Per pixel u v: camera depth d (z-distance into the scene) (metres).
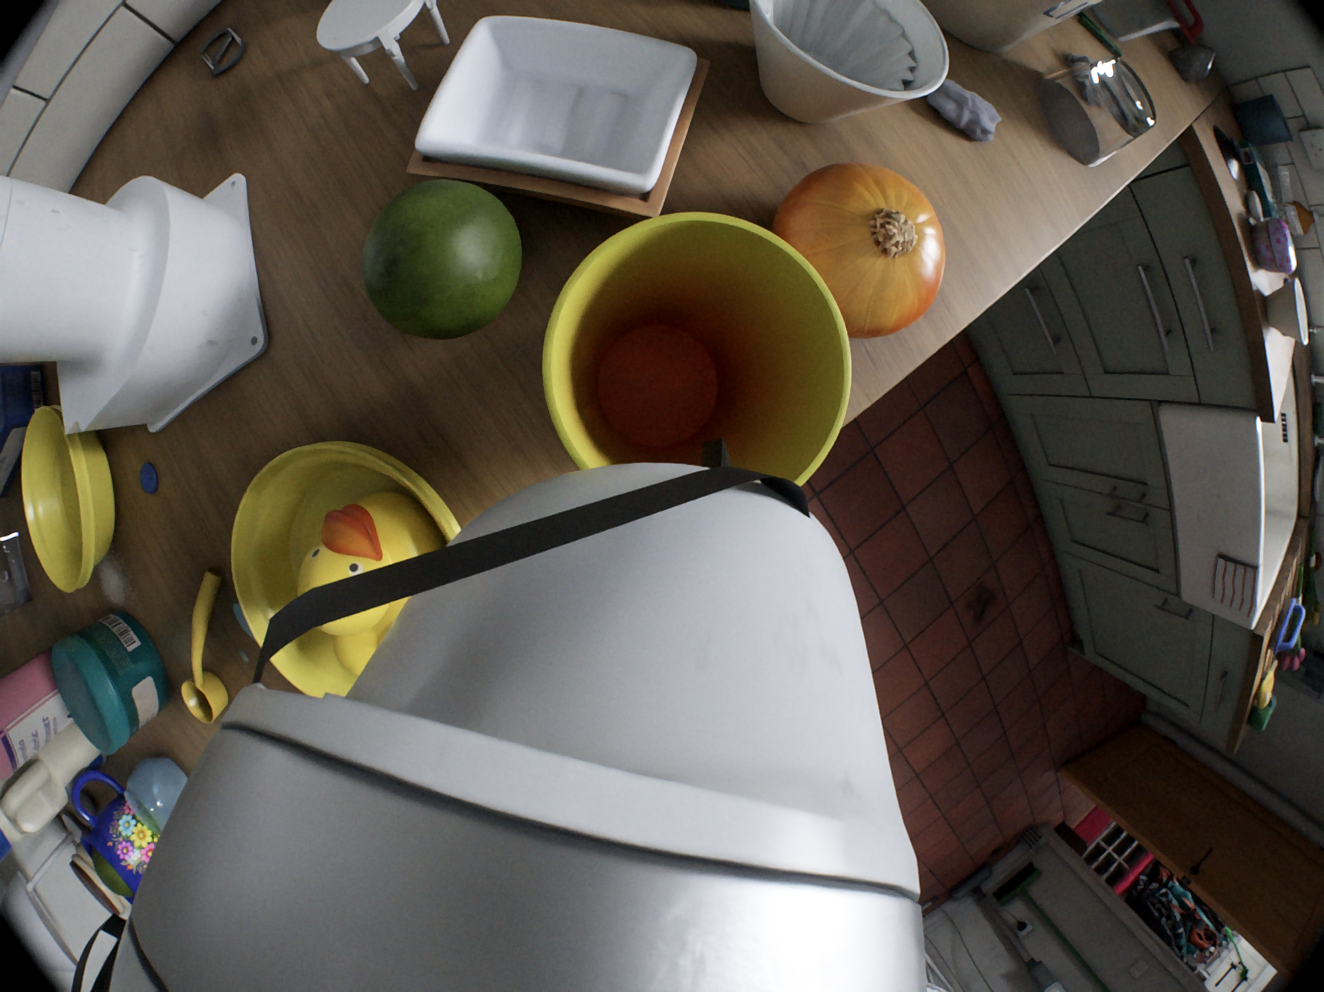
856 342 0.250
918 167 0.236
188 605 0.221
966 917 1.600
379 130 0.194
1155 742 1.524
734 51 0.211
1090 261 0.643
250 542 0.186
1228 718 0.648
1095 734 1.673
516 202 0.215
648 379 0.237
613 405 0.237
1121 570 1.004
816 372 0.138
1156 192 0.409
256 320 0.198
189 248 0.138
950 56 0.223
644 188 0.179
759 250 0.122
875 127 0.229
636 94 0.191
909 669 1.367
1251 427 0.423
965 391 1.233
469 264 0.160
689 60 0.168
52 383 0.165
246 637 0.231
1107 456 0.889
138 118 0.139
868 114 0.227
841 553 1.260
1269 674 0.521
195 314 0.157
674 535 0.052
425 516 0.213
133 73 0.106
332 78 0.179
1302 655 0.472
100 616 0.205
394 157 0.200
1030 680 1.482
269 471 0.177
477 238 0.159
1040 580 1.396
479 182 0.180
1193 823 0.912
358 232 0.205
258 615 0.190
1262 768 0.782
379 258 0.150
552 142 0.189
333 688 0.204
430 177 0.182
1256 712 0.545
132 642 0.196
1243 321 0.361
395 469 0.184
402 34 0.181
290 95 0.176
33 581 0.179
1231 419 0.468
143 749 0.227
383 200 0.204
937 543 1.300
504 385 0.231
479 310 0.178
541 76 0.183
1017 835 1.726
